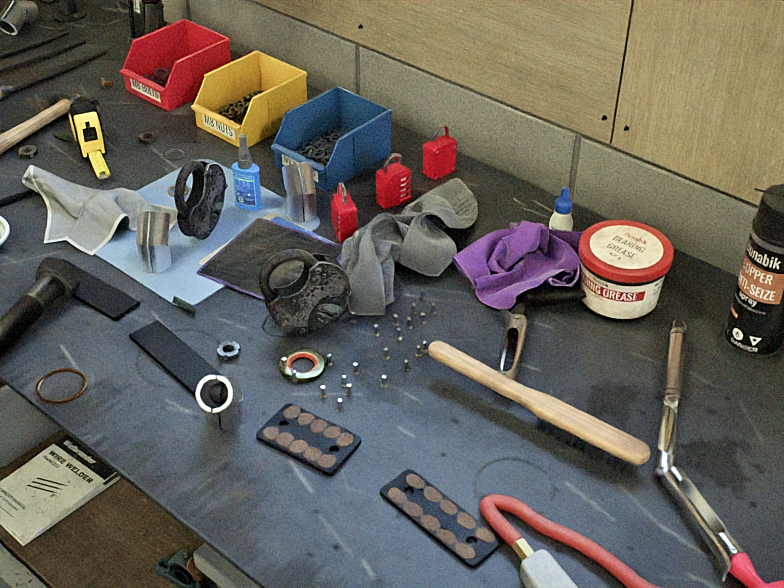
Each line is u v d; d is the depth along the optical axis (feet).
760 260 3.857
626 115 4.517
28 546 6.229
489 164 5.194
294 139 5.140
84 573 6.086
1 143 5.143
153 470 3.656
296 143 5.164
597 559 3.333
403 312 4.301
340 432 3.769
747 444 3.760
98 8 6.462
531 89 4.794
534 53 4.685
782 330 4.046
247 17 5.874
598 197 4.836
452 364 3.903
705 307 4.334
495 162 5.160
